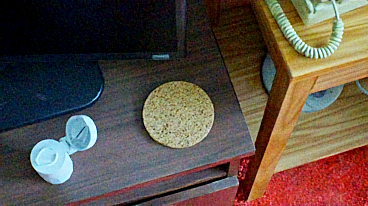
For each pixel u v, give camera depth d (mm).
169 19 777
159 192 1058
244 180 1379
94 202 1052
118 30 802
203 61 955
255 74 1330
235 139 911
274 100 910
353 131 1282
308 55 743
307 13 735
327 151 1268
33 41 825
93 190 886
